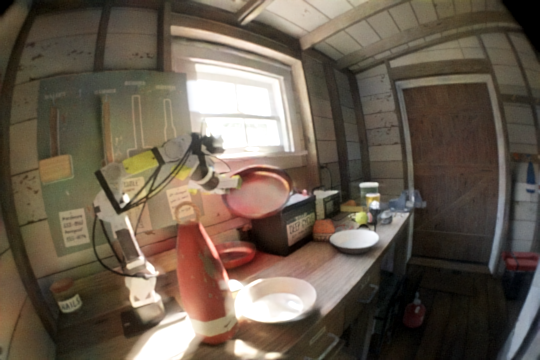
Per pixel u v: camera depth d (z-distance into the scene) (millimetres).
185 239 391
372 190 1377
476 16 573
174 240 951
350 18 1018
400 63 1637
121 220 451
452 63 1181
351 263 703
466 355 735
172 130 810
